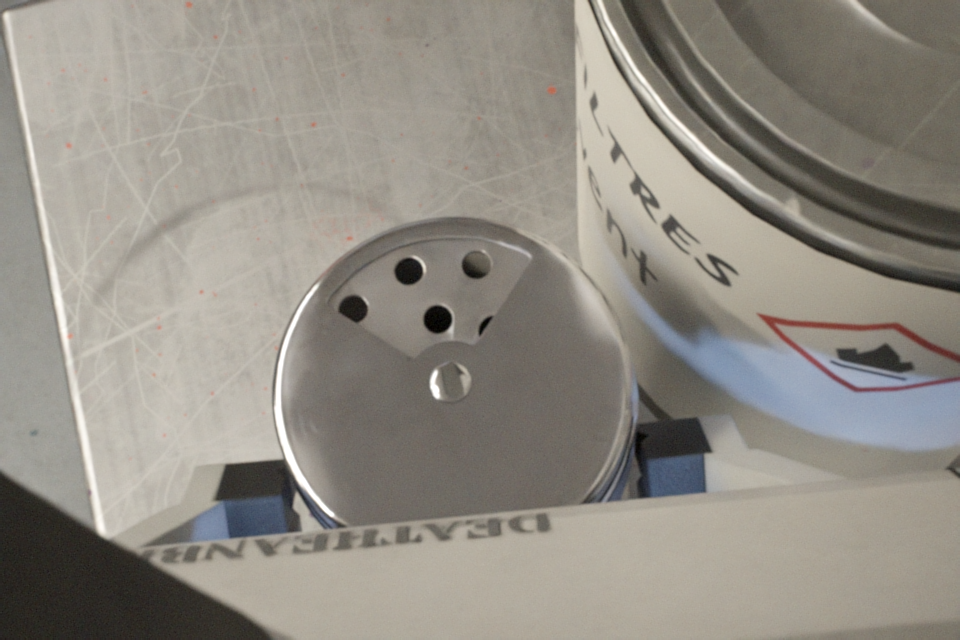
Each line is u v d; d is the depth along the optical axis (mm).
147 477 325
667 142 206
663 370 291
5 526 85
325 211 339
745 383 264
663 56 207
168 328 334
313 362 230
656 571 180
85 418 329
